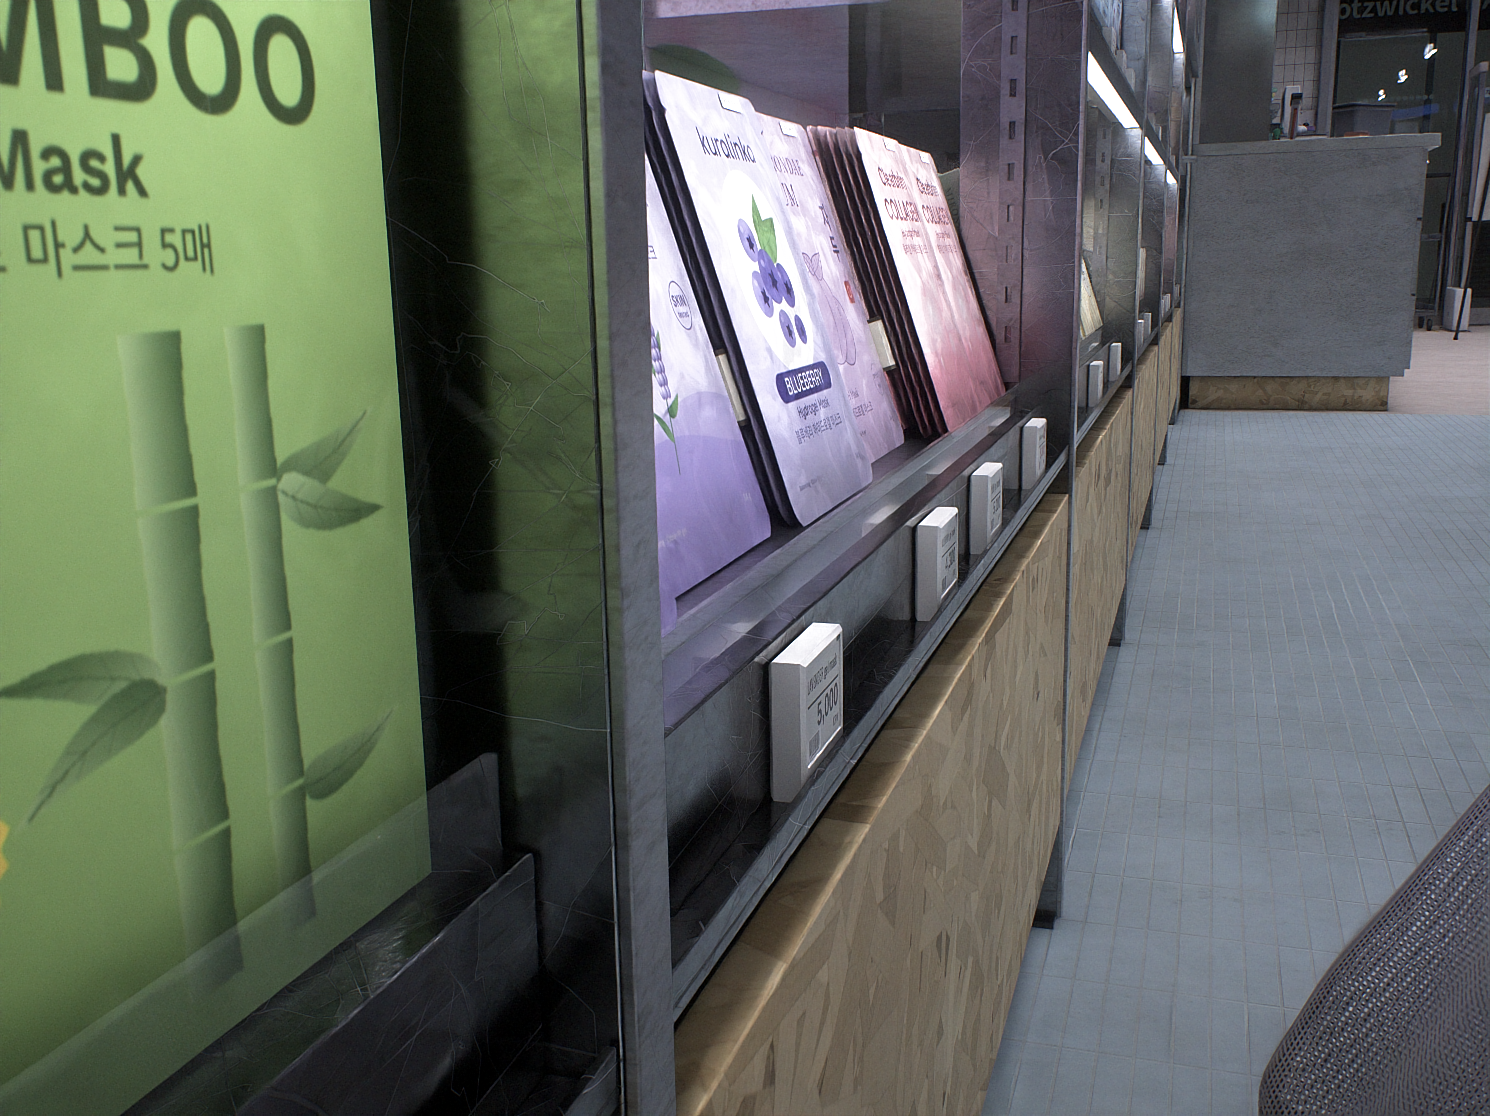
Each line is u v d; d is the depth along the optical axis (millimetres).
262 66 206
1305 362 4826
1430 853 489
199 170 194
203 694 200
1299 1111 487
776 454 578
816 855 455
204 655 200
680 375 522
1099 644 1555
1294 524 2888
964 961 699
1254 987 1092
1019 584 843
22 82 166
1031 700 934
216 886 205
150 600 189
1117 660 1959
